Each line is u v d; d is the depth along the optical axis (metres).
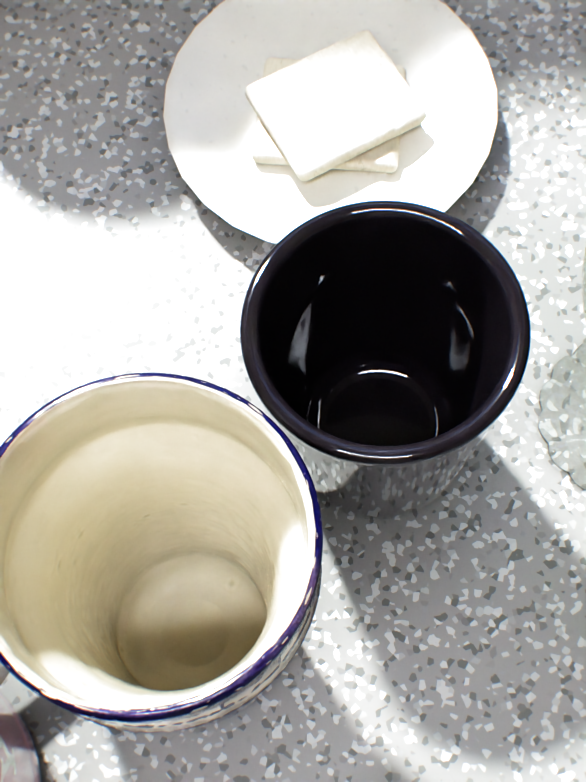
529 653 0.400
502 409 0.333
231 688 0.281
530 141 0.462
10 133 0.471
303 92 0.454
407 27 0.469
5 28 0.487
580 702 0.394
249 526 0.349
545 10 0.481
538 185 0.456
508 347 0.341
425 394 0.419
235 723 0.396
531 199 0.454
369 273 0.379
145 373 0.307
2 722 0.352
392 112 0.449
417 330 0.402
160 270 0.450
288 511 0.323
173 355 0.438
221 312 0.443
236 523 0.357
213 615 0.400
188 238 0.454
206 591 0.403
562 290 0.441
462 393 0.400
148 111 0.472
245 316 0.344
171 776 0.391
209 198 0.443
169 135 0.452
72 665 0.319
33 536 0.326
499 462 0.421
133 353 0.439
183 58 0.463
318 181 0.455
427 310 0.390
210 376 0.435
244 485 0.334
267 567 0.350
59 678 0.310
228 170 0.453
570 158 0.459
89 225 0.457
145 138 0.468
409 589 0.408
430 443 0.330
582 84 0.469
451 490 0.418
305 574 0.290
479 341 0.373
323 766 0.390
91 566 0.359
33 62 0.481
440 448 0.329
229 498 0.345
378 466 0.332
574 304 0.439
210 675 0.394
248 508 0.341
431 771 0.389
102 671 0.332
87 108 0.473
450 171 0.446
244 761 0.392
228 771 0.391
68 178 0.464
